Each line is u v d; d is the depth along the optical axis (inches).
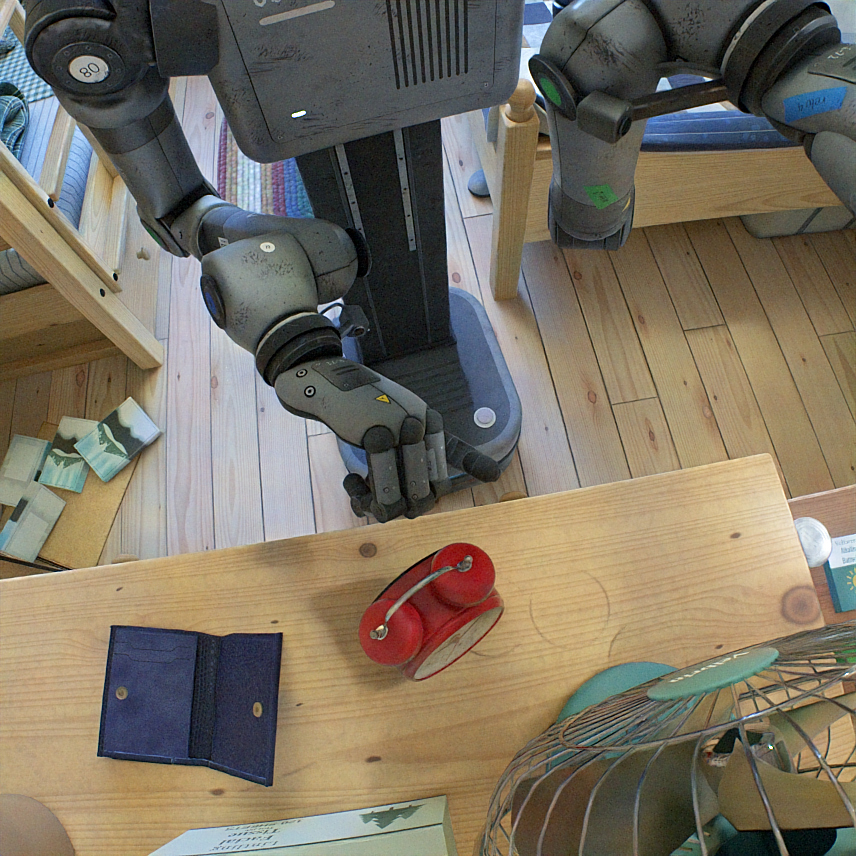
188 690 18.62
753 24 9.06
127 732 17.99
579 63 10.83
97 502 59.48
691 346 60.69
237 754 17.00
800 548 18.91
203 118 79.95
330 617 19.42
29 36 14.05
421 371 50.92
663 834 8.66
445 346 51.54
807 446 55.73
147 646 19.03
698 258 64.68
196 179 24.16
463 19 16.98
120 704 18.28
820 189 53.07
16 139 52.83
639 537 19.55
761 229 63.24
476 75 19.14
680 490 20.00
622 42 10.30
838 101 8.27
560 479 56.70
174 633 19.36
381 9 16.02
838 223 63.02
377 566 19.92
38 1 13.75
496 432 48.45
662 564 19.16
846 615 32.70
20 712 18.86
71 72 15.33
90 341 64.84
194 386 63.62
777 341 60.26
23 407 64.72
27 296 50.34
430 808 15.79
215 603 19.86
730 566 18.92
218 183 74.30
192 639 19.23
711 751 9.53
